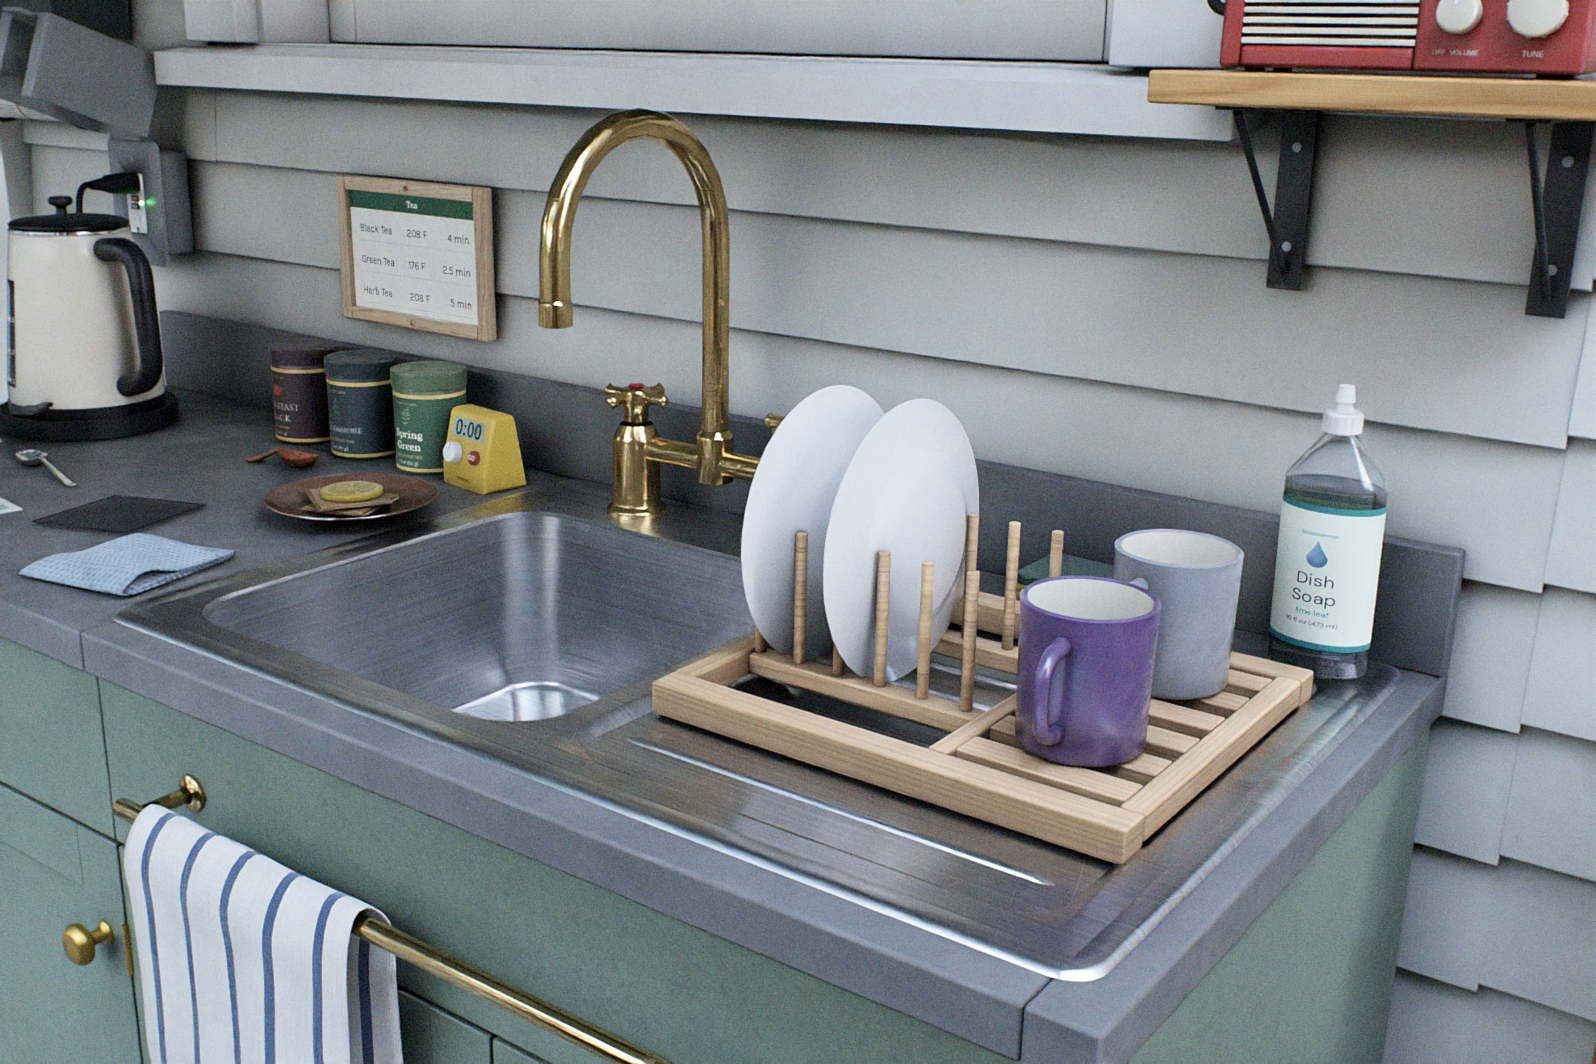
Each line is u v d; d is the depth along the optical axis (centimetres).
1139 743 92.7
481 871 98.3
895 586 102.9
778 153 137.7
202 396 189.7
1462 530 110.9
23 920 138.7
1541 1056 116.1
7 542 134.7
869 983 77.9
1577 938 112.7
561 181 117.8
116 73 191.8
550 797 91.5
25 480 153.2
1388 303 110.8
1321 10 97.2
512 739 98.4
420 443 156.5
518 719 141.4
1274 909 90.7
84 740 123.8
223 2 173.4
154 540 133.5
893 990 77.1
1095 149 120.8
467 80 150.4
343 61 159.8
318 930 99.6
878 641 102.5
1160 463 123.1
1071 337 125.1
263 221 181.1
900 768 92.7
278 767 108.8
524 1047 99.7
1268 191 113.7
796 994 84.8
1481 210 105.7
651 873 85.3
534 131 153.8
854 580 100.9
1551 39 90.8
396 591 135.8
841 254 136.5
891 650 106.1
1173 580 98.9
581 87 142.3
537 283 157.6
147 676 111.0
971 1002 74.4
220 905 104.5
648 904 86.0
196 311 192.1
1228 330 117.7
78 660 116.2
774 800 92.6
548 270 118.3
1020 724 93.8
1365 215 110.0
